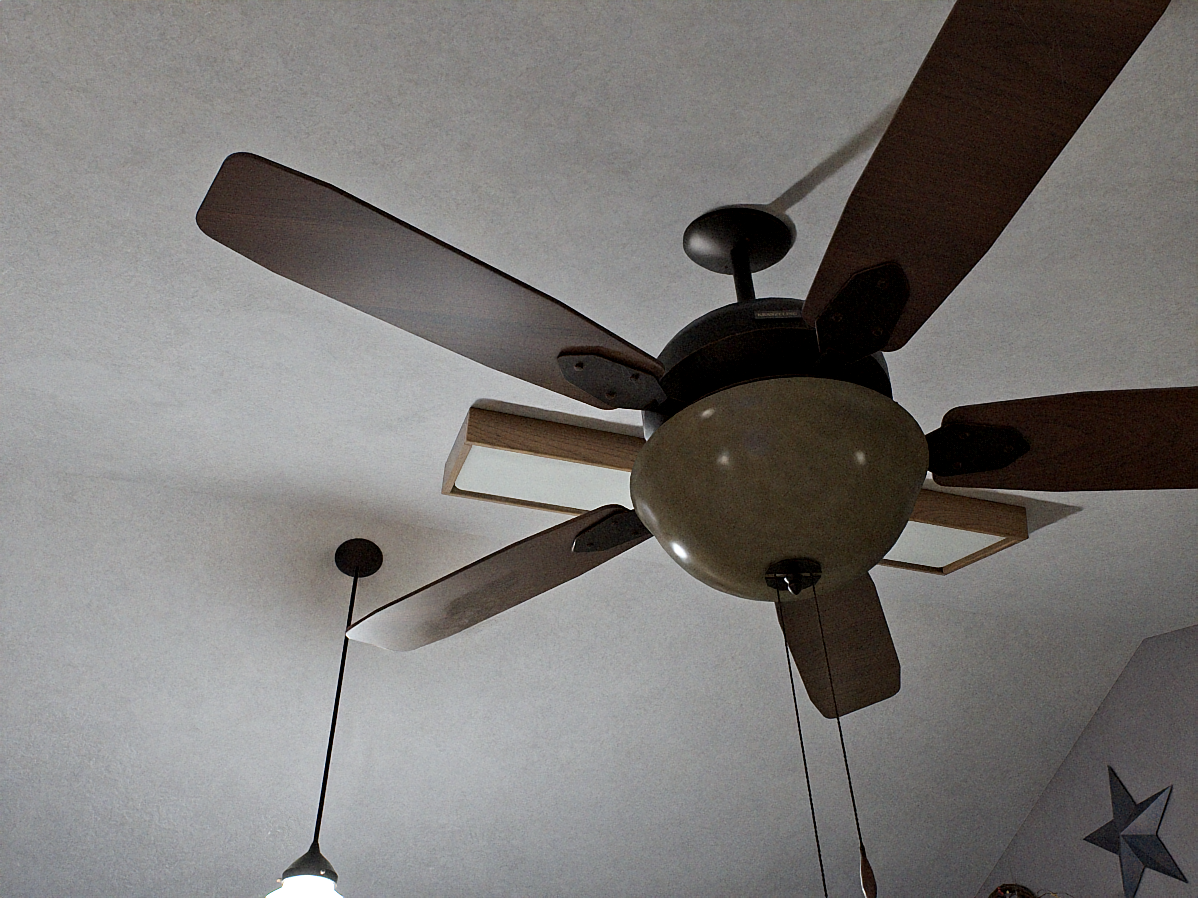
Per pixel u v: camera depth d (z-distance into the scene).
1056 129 0.920
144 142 1.409
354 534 2.792
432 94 1.283
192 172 1.461
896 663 1.651
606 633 3.058
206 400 2.156
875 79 1.210
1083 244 1.468
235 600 2.857
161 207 1.543
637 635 3.075
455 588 1.431
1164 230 1.428
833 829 3.603
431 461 2.374
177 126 1.374
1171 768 3.120
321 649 2.973
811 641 1.554
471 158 1.389
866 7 1.117
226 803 3.231
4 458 2.548
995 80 0.900
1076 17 0.854
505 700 3.146
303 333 1.863
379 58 1.235
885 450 1.114
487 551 2.866
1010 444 1.243
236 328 1.864
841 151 1.325
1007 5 0.857
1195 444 1.252
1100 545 2.565
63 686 2.938
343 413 2.167
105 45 1.250
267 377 2.037
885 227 1.015
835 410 1.097
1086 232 1.443
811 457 1.084
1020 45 0.876
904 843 3.680
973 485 1.284
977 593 2.997
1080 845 3.415
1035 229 1.444
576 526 1.331
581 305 1.709
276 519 2.742
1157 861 3.082
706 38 1.171
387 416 2.165
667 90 1.248
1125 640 3.299
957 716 3.390
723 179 1.391
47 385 2.144
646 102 1.269
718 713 3.269
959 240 1.011
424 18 1.173
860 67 1.194
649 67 1.217
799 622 1.513
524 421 2.110
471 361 1.915
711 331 1.202
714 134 1.313
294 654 2.972
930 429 2.040
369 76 1.263
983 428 1.229
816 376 1.125
